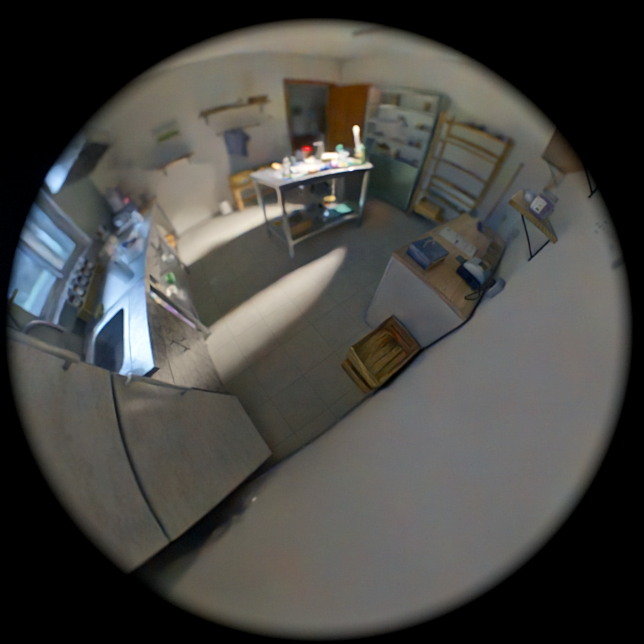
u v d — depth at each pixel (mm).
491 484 87
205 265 1920
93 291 661
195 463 428
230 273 1827
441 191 1856
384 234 2093
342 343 1453
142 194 1292
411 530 105
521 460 78
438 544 69
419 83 737
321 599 54
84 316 526
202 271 1876
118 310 593
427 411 361
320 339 1471
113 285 687
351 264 1833
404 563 68
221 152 1656
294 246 1979
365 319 1519
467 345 471
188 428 528
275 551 164
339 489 301
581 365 66
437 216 2032
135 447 261
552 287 183
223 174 1982
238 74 718
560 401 75
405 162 1781
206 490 372
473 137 919
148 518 149
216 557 167
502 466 93
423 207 2059
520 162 693
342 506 231
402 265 821
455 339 643
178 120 892
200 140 1315
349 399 1261
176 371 705
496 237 1001
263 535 230
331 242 2000
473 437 169
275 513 324
